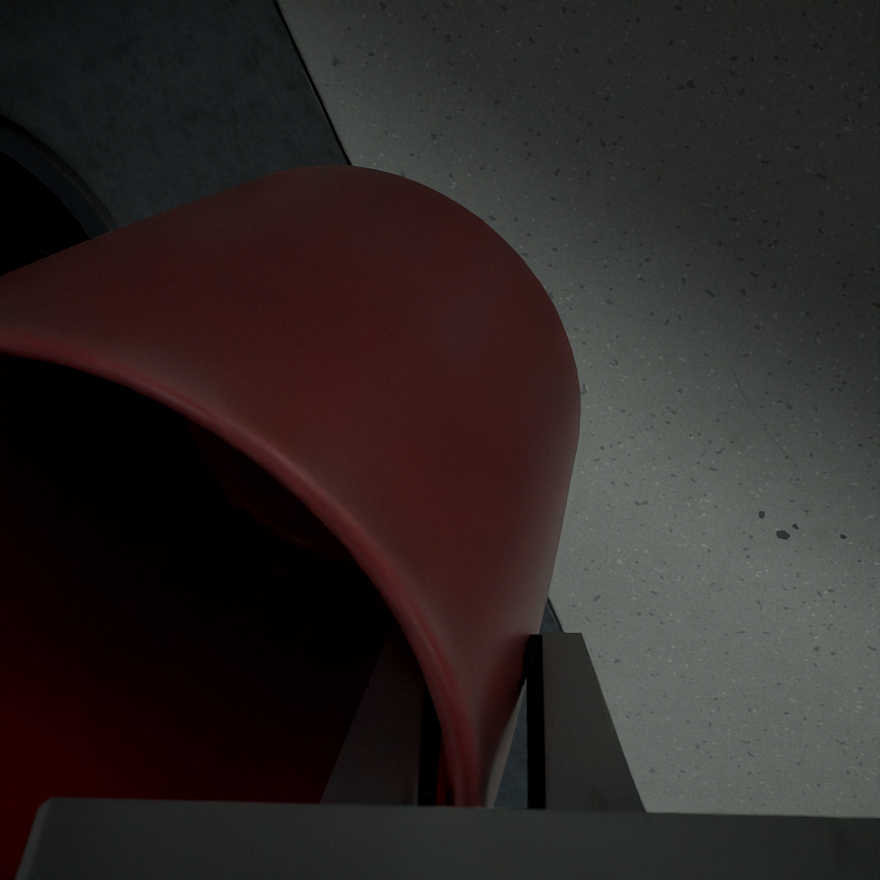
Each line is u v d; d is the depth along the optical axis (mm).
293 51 362
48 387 287
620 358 380
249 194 269
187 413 203
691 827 177
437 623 207
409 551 207
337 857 173
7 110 400
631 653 433
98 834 175
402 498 212
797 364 364
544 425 262
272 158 381
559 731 223
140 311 214
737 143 338
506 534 234
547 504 257
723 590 409
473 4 341
